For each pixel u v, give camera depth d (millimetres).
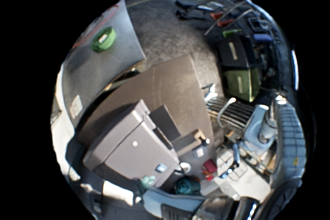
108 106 177
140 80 198
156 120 207
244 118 600
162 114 208
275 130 191
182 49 896
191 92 283
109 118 191
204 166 546
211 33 869
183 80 253
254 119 481
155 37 662
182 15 475
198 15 567
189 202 51
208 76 1251
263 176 926
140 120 129
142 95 219
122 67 178
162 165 166
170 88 248
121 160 98
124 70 187
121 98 191
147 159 141
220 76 1347
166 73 222
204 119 361
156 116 203
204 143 310
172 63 214
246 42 680
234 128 673
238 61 840
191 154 430
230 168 550
